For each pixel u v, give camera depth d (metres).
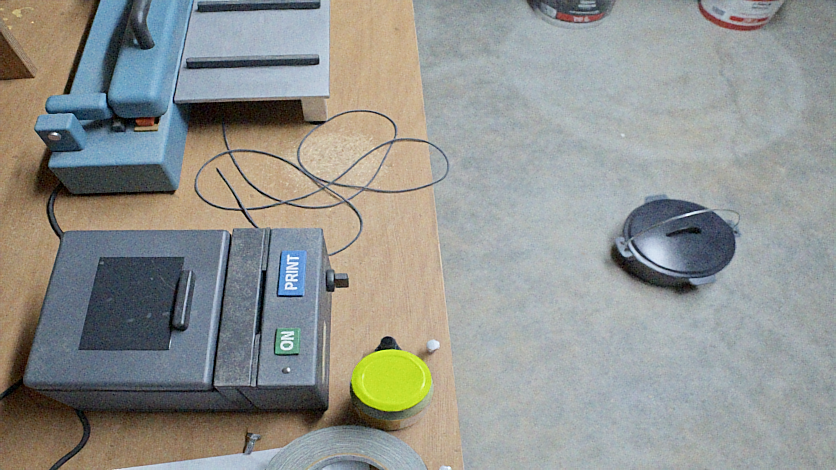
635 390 1.559
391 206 0.773
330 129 0.834
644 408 1.536
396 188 0.787
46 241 0.733
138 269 0.578
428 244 0.746
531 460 1.463
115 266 0.578
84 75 0.775
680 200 1.733
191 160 0.801
